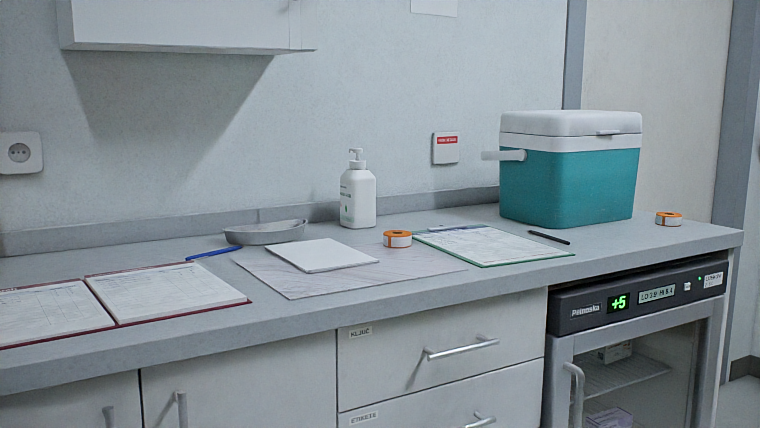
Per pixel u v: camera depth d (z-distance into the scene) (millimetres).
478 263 1249
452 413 1205
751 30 2478
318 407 1053
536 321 1277
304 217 1608
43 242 1320
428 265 1234
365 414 1103
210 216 1487
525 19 1908
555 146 1517
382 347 1098
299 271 1191
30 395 829
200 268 1178
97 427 879
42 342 864
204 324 934
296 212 1595
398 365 1122
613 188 1627
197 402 946
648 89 2366
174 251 1342
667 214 1633
